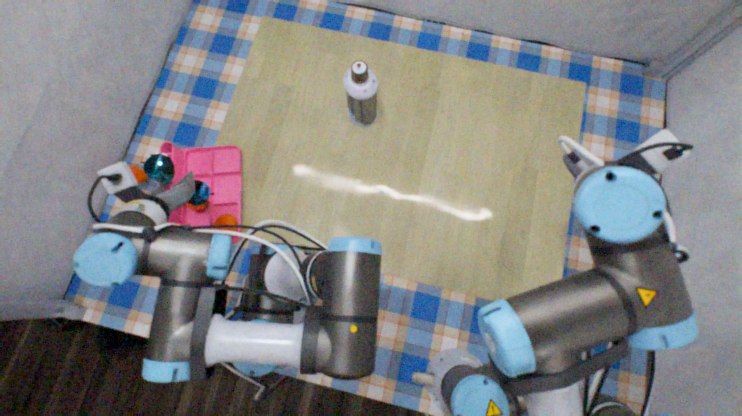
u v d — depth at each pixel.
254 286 0.633
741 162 0.681
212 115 0.932
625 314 0.307
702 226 0.737
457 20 0.968
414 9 0.966
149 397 1.533
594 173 0.324
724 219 0.692
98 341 1.587
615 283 0.318
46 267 0.771
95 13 0.746
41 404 1.530
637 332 0.322
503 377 0.325
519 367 0.305
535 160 0.896
